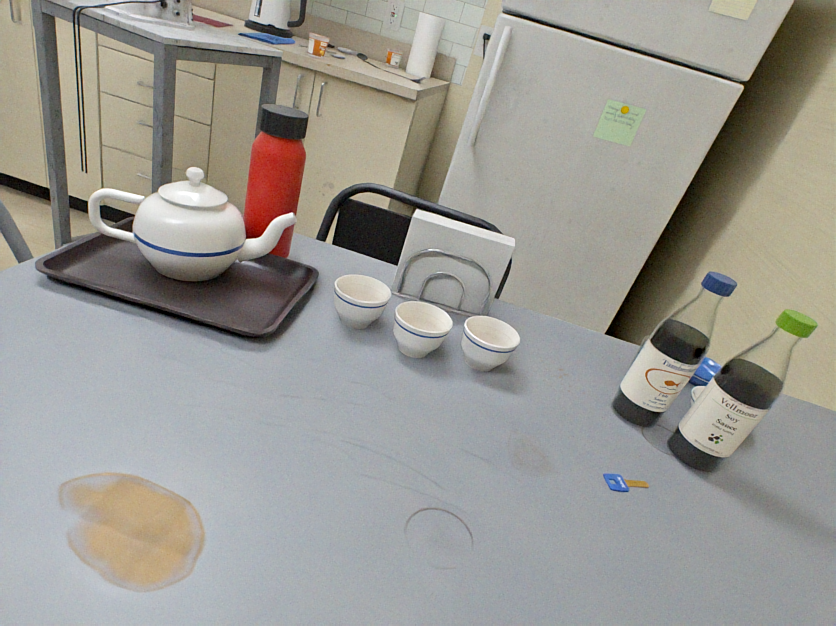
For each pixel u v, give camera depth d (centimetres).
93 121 195.7
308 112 177.7
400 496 45.6
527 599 40.1
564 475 53.3
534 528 46.3
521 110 151.9
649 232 160.7
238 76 176.5
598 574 43.8
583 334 82.5
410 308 66.4
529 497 49.4
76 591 32.5
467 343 63.9
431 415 56.1
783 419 75.6
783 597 46.8
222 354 55.8
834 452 71.2
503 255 72.7
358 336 65.6
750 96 179.4
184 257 61.1
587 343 80.2
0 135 207.2
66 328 52.9
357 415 53.1
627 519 50.2
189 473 42.0
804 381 103.3
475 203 167.9
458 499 47.0
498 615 38.4
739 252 147.7
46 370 47.4
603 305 175.3
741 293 138.7
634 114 146.1
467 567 41.2
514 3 139.5
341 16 214.6
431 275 75.1
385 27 212.9
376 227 111.1
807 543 53.9
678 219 204.5
